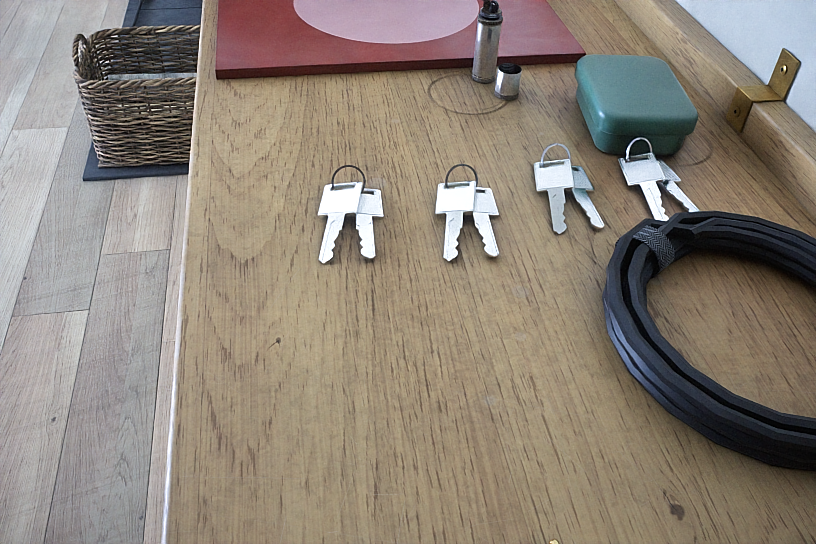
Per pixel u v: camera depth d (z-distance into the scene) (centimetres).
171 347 142.0
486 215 46.5
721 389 34.3
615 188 50.0
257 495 31.9
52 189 177.1
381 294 41.5
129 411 130.6
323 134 53.4
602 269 43.8
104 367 137.6
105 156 180.7
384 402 35.9
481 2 70.0
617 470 33.6
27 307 148.1
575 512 32.0
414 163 51.2
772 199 49.8
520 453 34.1
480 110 56.9
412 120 55.4
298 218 46.2
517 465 33.6
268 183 48.7
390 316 40.2
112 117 172.8
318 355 38.0
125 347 141.5
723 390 34.3
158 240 164.9
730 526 31.7
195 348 37.9
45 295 150.8
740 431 33.6
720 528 31.6
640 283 40.7
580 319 40.6
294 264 43.0
